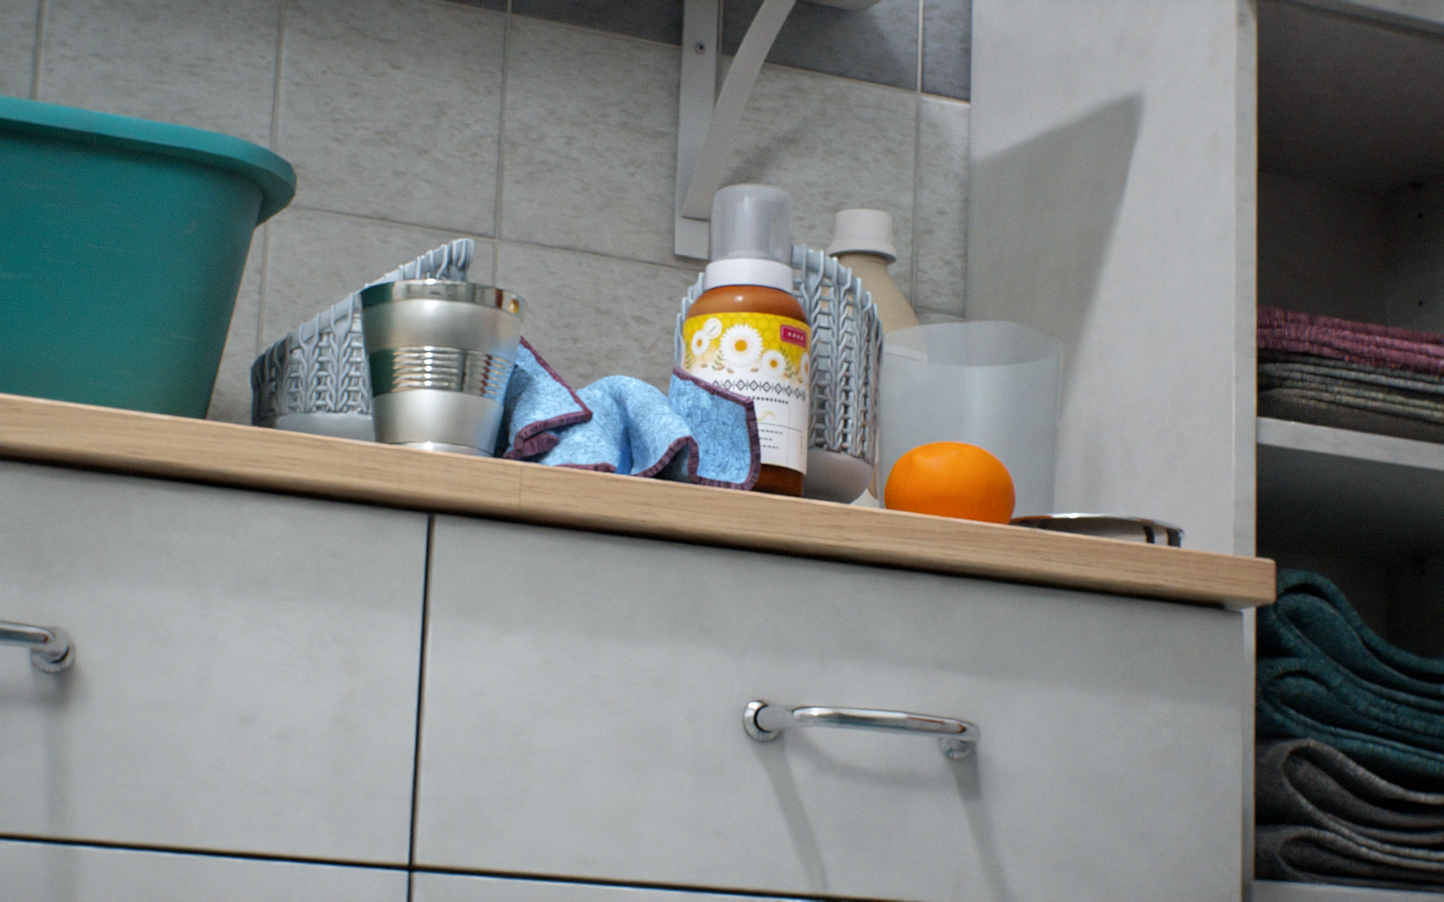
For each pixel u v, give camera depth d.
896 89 2.241
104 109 1.990
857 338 1.784
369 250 2.050
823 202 2.199
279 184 1.653
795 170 2.193
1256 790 1.993
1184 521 1.956
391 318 1.635
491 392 1.642
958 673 1.693
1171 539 1.797
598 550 1.617
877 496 2.051
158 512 1.522
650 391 1.699
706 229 2.145
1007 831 1.690
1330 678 1.991
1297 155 2.287
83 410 1.498
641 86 2.153
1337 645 2.018
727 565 1.646
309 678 1.541
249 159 1.622
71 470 1.508
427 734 1.561
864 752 1.662
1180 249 1.997
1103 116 2.096
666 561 1.632
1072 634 1.728
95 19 1.997
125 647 1.505
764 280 1.705
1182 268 1.992
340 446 1.549
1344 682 1.997
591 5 2.148
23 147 1.582
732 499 1.635
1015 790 1.696
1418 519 2.145
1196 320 1.972
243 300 2.008
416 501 1.573
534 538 1.603
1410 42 2.045
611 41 2.149
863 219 2.094
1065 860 1.702
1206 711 1.756
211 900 1.502
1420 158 2.282
